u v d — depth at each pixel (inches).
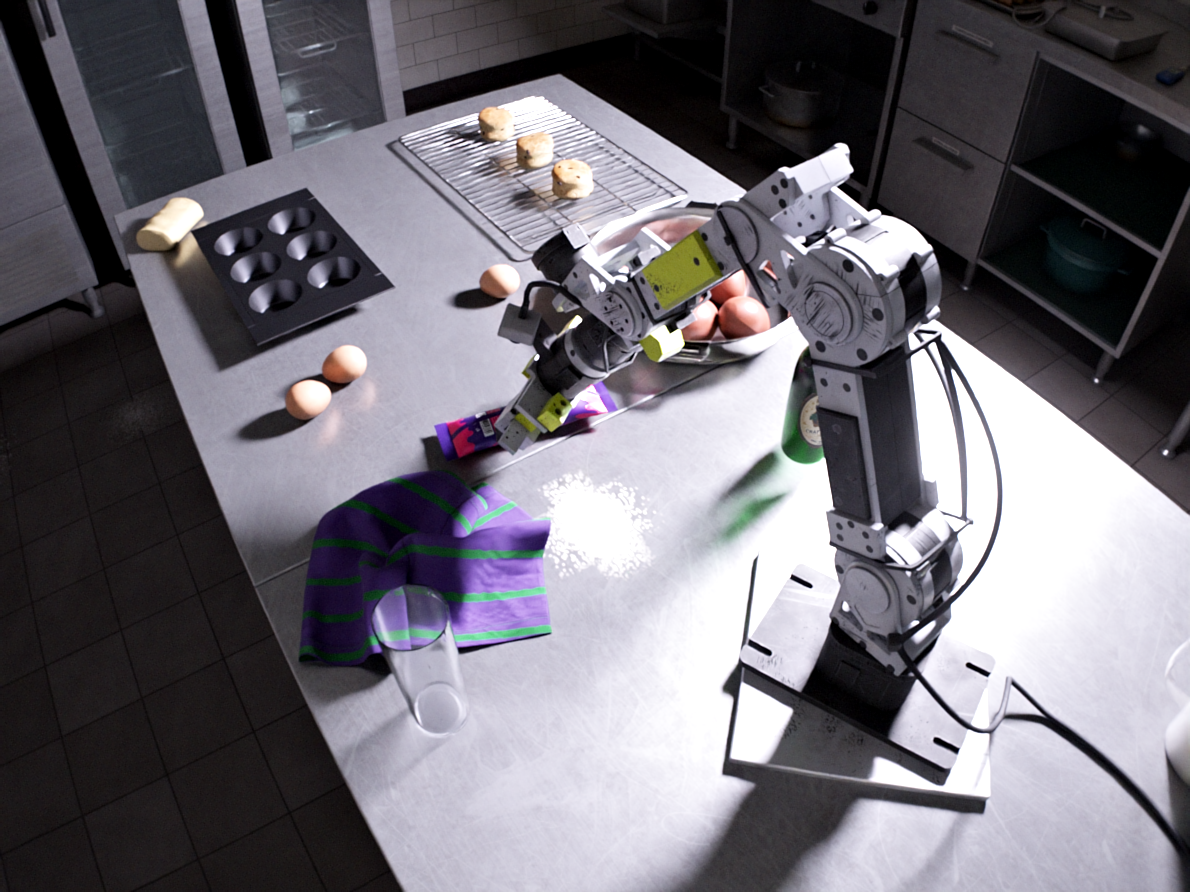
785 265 21.55
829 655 27.77
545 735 28.23
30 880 54.11
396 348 42.19
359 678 29.63
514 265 47.08
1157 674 29.09
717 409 39.14
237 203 52.56
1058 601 31.61
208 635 70.36
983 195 93.16
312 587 32.11
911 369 23.25
